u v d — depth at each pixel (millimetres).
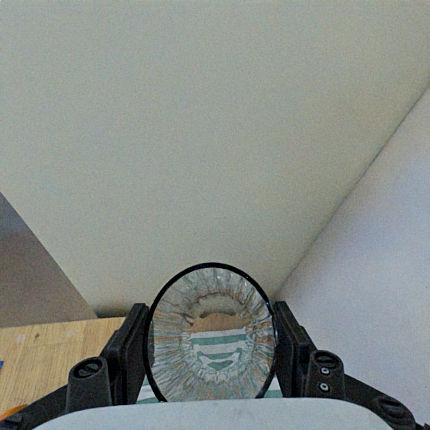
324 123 255
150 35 180
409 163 260
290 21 184
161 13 172
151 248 390
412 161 256
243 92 220
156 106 220
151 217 334
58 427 64
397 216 274
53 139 232
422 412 252
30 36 174
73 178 269
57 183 272
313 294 447
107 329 492
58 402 87
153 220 339
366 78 224
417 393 256
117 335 108
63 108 212
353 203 343
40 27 171
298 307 504
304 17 184
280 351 123
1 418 362
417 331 253
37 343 464
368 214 316
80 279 438
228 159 275
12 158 242
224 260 448
